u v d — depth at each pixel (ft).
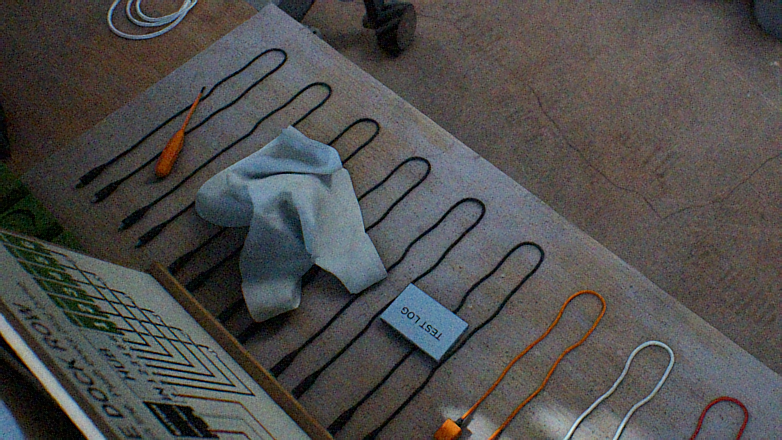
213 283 4.083
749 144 8.077
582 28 8.971
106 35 5.301
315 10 9.175
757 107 8.334
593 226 7.585
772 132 8.156
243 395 3.020
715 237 7.502
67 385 2.253
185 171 4.461
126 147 4.556
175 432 2.427
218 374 3.035
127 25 5.349
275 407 3.128
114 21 5.370
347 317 3.973
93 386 2.339
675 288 7.222
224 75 4.840
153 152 4.535
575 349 3.868
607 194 7.777
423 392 3.761
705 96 8.422
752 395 3.735
